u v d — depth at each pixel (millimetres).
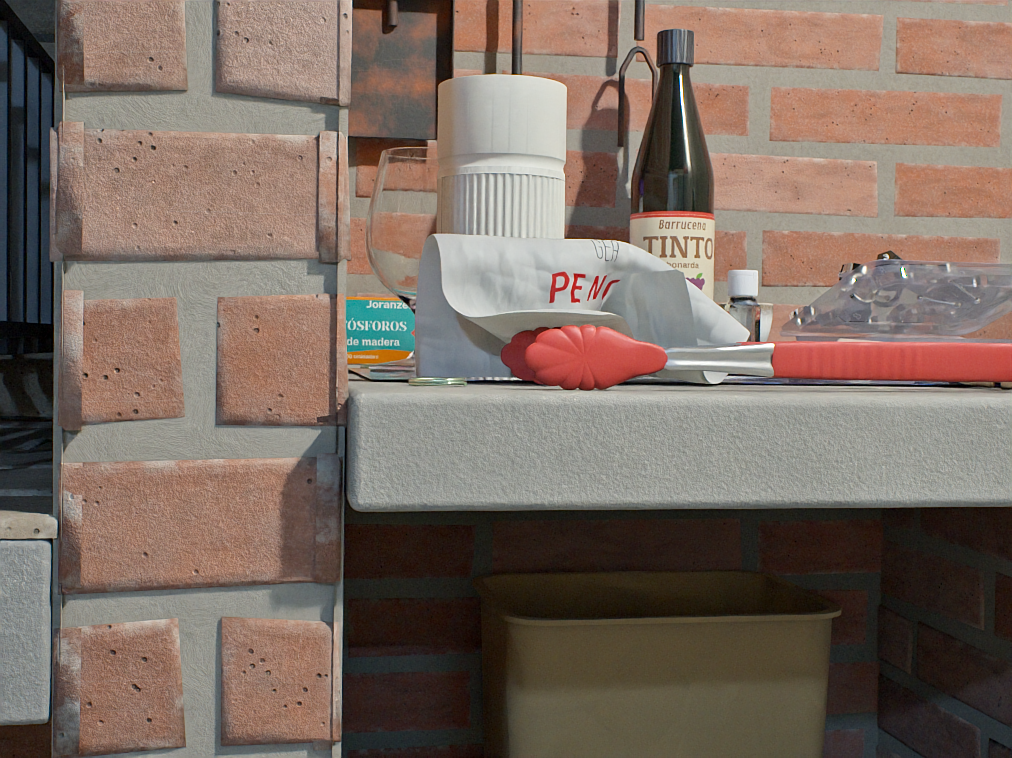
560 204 798
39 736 1128
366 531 1215
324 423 558
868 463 577
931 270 985
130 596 548
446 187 792
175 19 541
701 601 1216
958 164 1306
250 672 553
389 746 1226
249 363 551
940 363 638
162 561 546
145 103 543
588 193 1241
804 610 1113
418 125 1185
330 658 559
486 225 776
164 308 545
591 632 1007
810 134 1278
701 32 1255
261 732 555
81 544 541
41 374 1118
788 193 1275
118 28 537
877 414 577
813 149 1280
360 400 538
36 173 839
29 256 840
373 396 540
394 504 542
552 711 1006
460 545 1231
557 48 1231
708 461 564
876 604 1305
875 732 1309
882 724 1295
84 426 542
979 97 1307
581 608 1197
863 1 1284
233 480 550
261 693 554
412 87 1183
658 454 560
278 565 555
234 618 554
